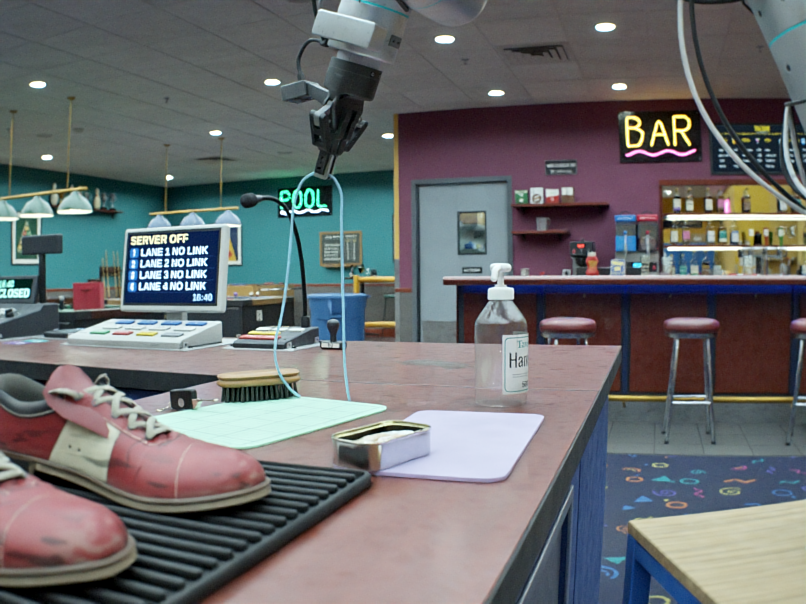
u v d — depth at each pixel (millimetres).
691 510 3129
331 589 412
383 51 976
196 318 8778
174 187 14218
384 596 403
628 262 7029
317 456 740
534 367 1430
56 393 561
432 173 8063
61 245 2263
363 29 935
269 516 513
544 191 7671
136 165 11284
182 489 506
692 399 4868
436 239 8106
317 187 13170
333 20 952
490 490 614
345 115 1014
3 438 575
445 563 453
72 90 6427
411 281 8189
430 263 8139
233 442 785
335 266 13016
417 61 6083
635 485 3587
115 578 386
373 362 1547
